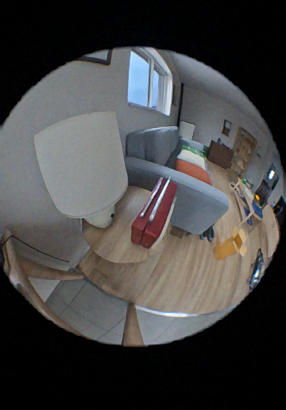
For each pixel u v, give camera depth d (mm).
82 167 140
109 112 124
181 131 2195
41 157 103
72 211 185
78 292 422
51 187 145
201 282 490
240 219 940
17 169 129
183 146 1592
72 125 91
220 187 1507
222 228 885
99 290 487
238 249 407
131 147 660
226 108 984
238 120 947
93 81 165
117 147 185
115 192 223
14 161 105
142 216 264
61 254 438
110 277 592
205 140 2397
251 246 524
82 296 402
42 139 82
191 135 2114
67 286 432
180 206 612
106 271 628
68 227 471
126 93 374
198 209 541
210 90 714
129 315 222
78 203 175
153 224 259
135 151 669
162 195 280
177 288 503
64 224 436
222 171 2122
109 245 359
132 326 112
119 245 363
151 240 263
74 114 239
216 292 328
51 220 345
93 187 173
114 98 342
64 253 466
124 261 317
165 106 1285
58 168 121
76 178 144
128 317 203
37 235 264
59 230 407
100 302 398
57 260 402
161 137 605
